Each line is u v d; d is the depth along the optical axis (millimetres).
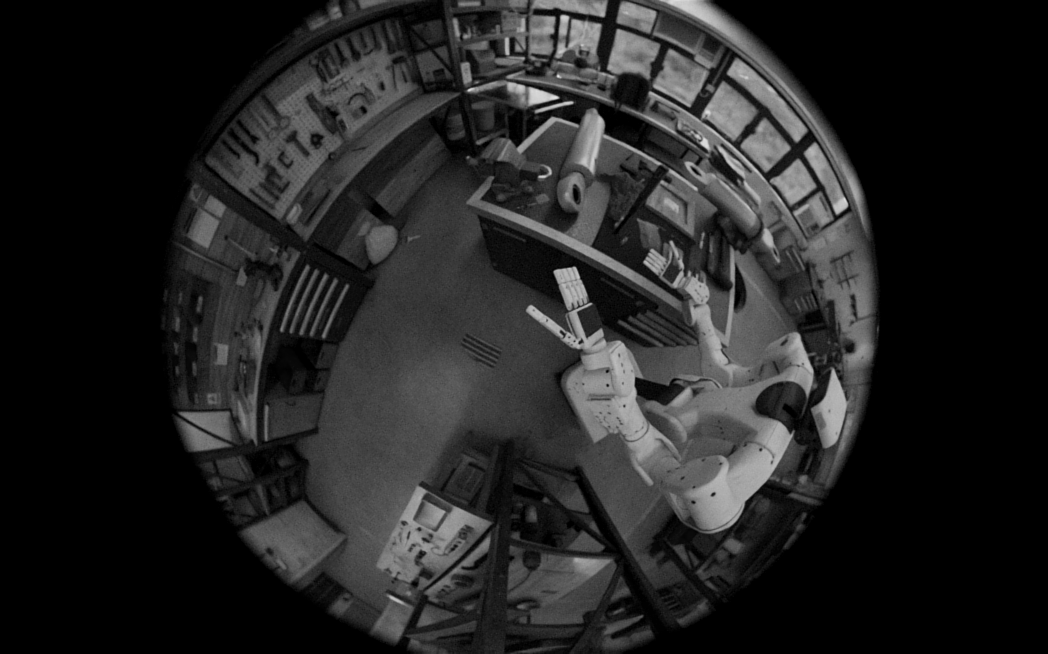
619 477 1301
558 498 1144
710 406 336
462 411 1458
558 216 803
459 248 1755
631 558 342
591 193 838
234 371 527
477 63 1095
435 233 1794
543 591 354
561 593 339
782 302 1643
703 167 1660
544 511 804
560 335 365
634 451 392
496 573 255
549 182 848
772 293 1697
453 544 458
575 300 406
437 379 1511
